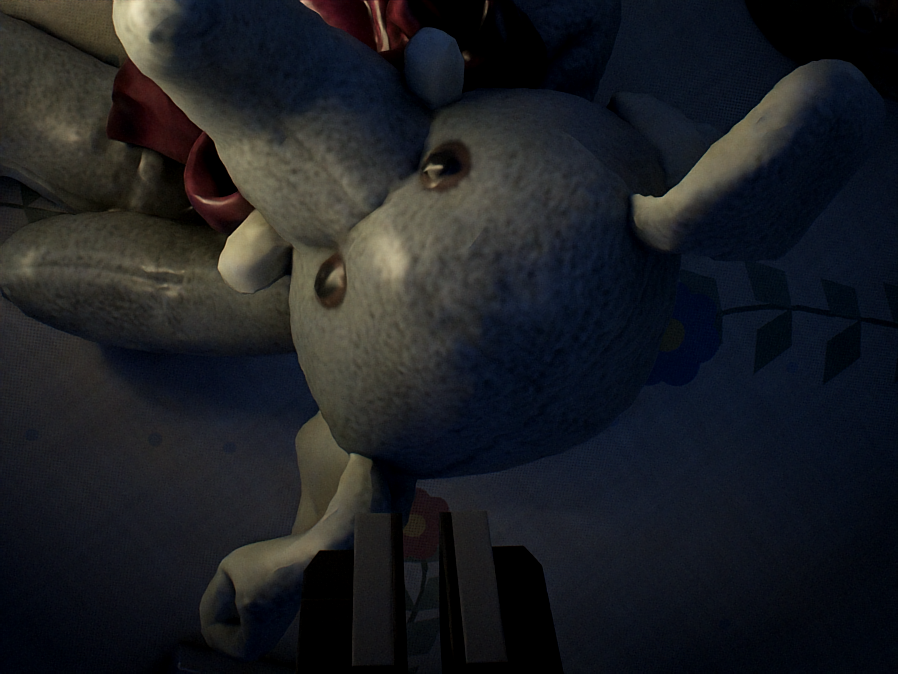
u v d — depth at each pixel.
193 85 0.286
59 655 0.483
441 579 0.190
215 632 0.317
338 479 0.343
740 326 0.501
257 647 0.301
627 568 0.509
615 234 0.287
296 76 0.296
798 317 0.504
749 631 0.520
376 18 0.363
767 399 0.507
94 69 0.426
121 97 0.401
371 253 0.291
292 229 0.307
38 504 0.473
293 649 0.495
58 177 0.416
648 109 0.336
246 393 0.476
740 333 0.501
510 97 0.311
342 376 0.300
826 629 0.524
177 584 0.485
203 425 0.476
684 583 0.514
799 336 0.505
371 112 0.301
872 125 0.291
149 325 0.399
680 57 0.482
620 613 0.512
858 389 0.512
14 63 0.412
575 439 0.310
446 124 0.302
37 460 0.470
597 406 0.302
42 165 0.416
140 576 0.483
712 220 0.275
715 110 0.487
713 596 0.517
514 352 0.283
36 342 0.464
